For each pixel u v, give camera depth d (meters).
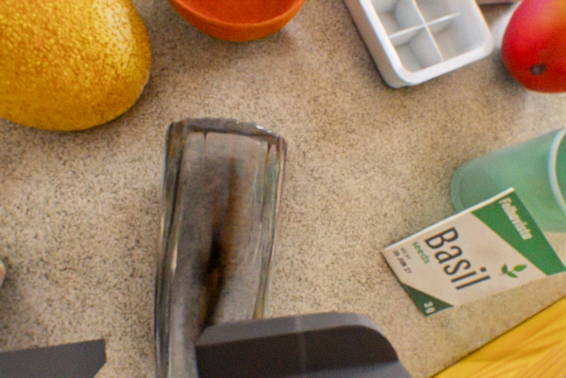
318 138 0.242
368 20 0.231
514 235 0.197
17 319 0.183
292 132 0.238
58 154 0.201
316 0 0.260
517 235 0.197
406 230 0.247
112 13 0.169
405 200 0.251
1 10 0.141
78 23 0.156
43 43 0.148
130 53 0.179
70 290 0.191
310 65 0.250
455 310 0.246
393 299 0.236
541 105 0.299
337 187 0.240
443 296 0.227
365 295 0.232
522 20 0.249
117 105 0.189
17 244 0.188
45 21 0.148
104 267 0.197
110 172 0.206
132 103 0.202
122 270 0.199
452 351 0.241
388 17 0.270
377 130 0.255
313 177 0.237
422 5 0.281
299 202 0.231
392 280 0.238
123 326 0.194
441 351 0.239
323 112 0.246
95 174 0.204
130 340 0.194
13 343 0.181
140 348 0.195
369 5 0.230
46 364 0.085
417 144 0.261
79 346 0.097
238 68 0.236
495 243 0.203
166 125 0.218
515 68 0.264
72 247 0.195
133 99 0.200
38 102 0.159
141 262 0.202
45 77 0.153
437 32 0.278
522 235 0.195
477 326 0.249
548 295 0.268
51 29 0.149
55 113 0.167
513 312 0.258
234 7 0.234
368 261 0.236
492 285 0.211
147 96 0.218
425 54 0.259
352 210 0.240
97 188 0.203
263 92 0.238
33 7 0.146
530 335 0.243
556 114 0.301
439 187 0.260
